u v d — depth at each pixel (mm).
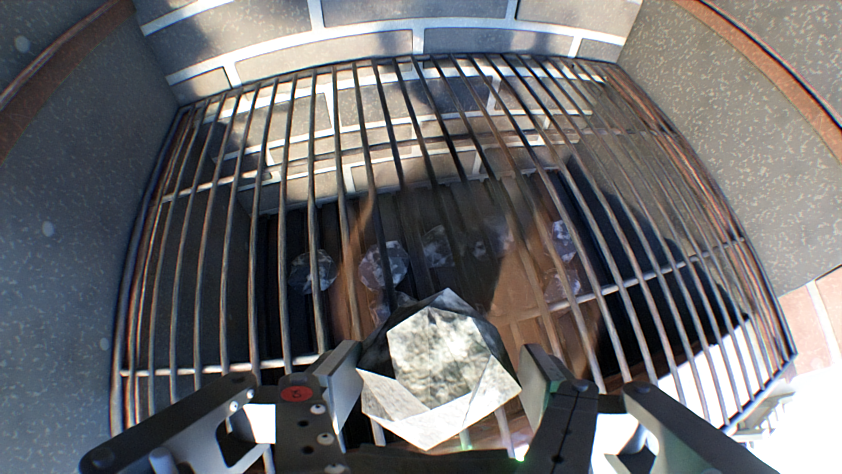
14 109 63
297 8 222
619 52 317
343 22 248
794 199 144
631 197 381
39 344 80
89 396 106
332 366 96
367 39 272
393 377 101
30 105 73
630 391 68
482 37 293
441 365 101
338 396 94
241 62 251
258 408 74
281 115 328
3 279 63
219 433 241
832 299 116
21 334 69
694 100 233
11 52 51
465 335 106
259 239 456
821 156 109
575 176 509
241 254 414
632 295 407
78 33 97
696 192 262
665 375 184
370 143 403
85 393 104
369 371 109
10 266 68
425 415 103
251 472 183
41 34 68
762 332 184
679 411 53
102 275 144
